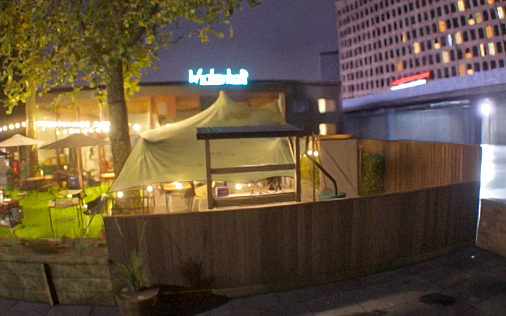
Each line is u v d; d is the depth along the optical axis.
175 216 3.645
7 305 3.024
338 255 4.108
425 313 3.024
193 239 3.705
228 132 3.753
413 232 4.347
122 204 7.929
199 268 3.736
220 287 3.808
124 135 8.023
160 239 3.626
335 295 3.747
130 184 6.805
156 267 3.637
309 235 3.995
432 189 4.359
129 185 6.785
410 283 3.797
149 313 3.092
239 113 10.438
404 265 4.348
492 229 4.289
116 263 3.537
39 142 10.734
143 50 11.434
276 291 3.954
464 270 3.849
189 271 3.720
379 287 3.820
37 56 11.706
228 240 3.794
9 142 9.823
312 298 3.724
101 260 3.465
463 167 5.038
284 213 3.904
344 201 4.063
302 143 7.544
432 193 4.365
